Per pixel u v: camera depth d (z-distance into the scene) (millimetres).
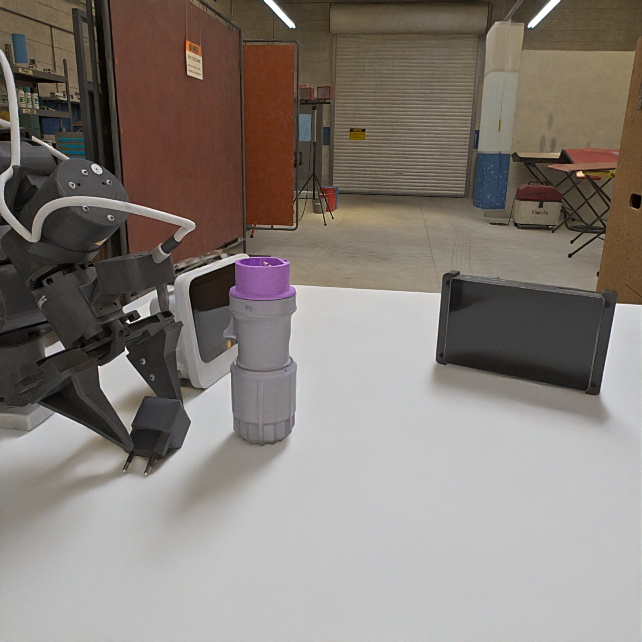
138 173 2685
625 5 11245
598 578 354
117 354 476
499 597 337
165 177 2983
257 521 402
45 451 486
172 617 317
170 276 445
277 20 12241
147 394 603
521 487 450
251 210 5212
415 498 433
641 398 621
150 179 2814
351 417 562
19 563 355
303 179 13311
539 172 8679
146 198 2785
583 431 544
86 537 380
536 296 627
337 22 11642
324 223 7511
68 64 6655
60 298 455
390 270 4770
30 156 476
